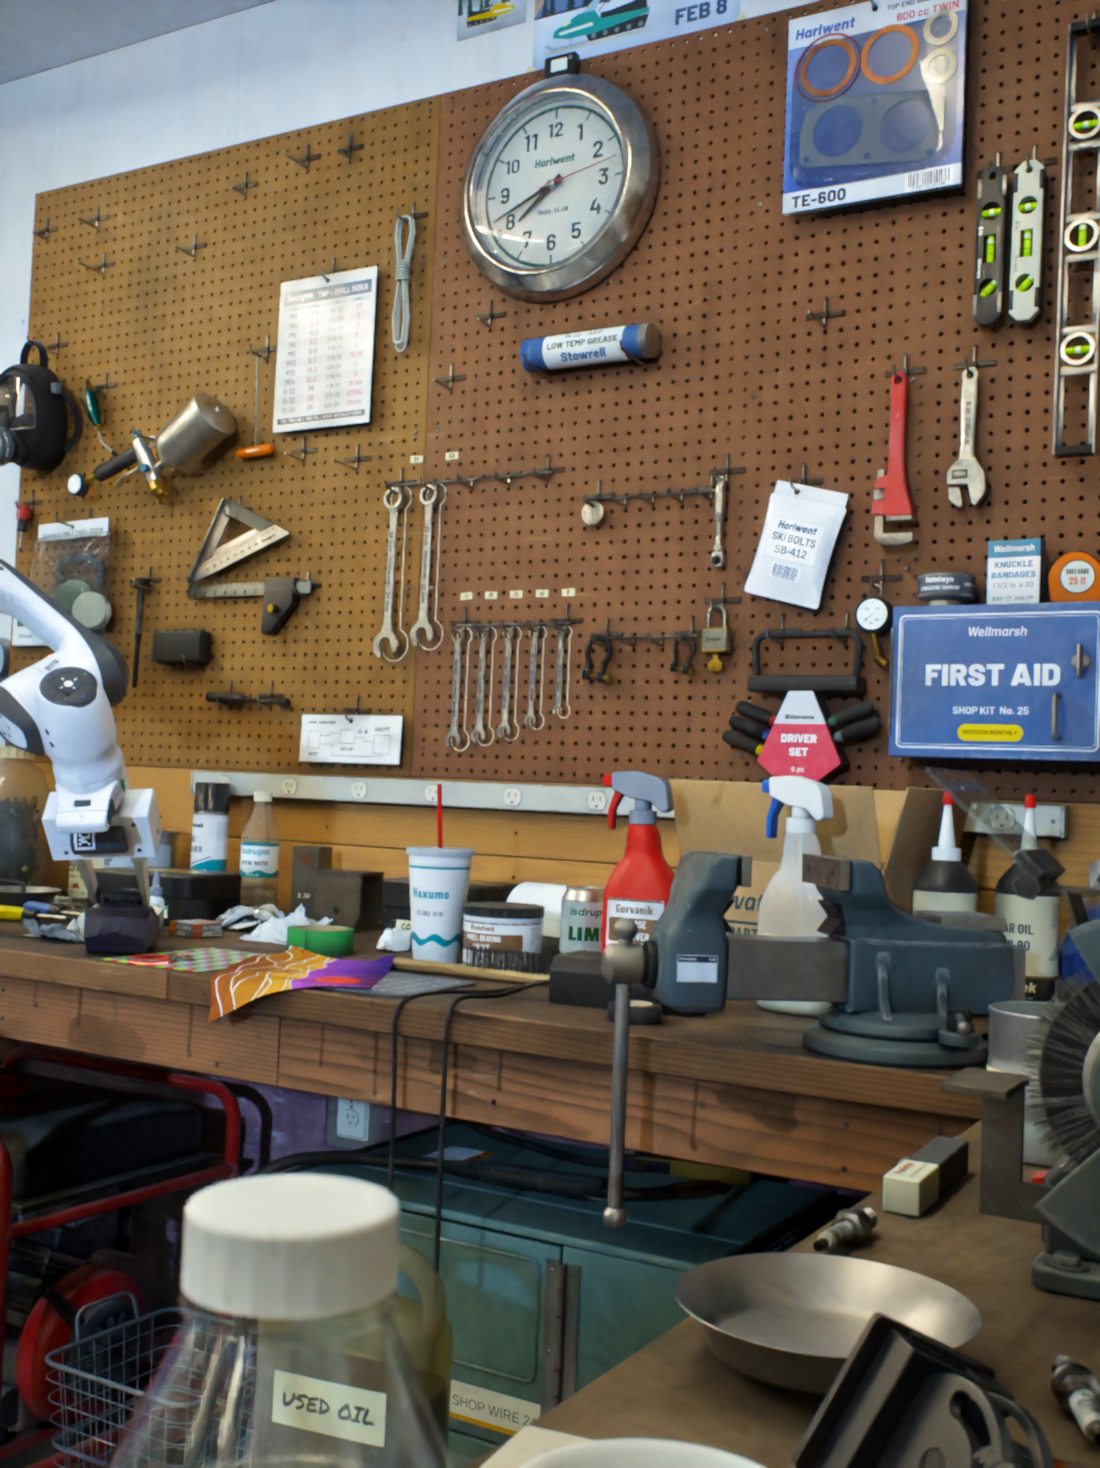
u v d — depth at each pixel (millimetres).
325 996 1761
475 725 2530
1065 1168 808
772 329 2291
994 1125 862
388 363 2668
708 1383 713
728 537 2310
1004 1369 747
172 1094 2856
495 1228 1782
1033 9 2113
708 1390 705
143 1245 2876
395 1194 1879
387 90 2735
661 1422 667
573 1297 1719
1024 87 2114
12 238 3245
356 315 2688
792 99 2249
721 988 1448
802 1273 801
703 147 2369
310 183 2784
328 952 2117
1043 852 846
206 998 1856
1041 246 2057
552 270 2440
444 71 2671
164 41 3038
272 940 2261
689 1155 1536
